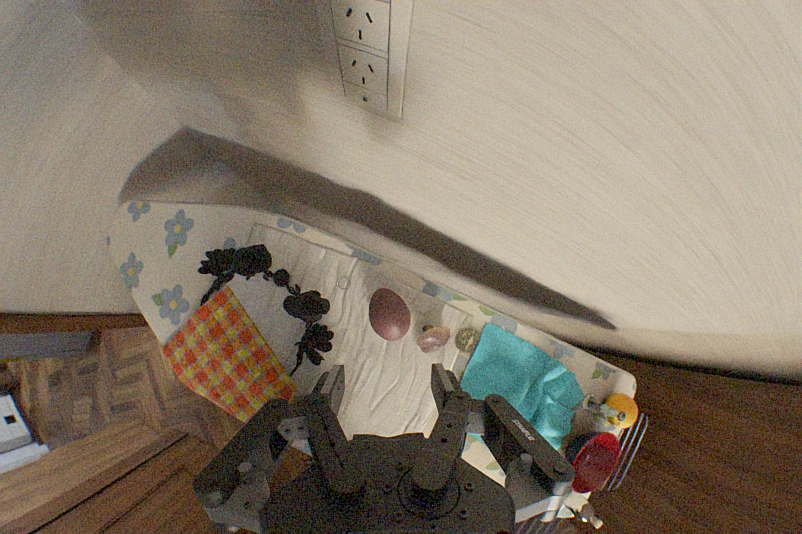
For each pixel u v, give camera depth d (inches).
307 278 13.64
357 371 13.28
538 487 2.56
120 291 17.39
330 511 2.09
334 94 8.07
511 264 16.94
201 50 7.06
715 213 4.54
